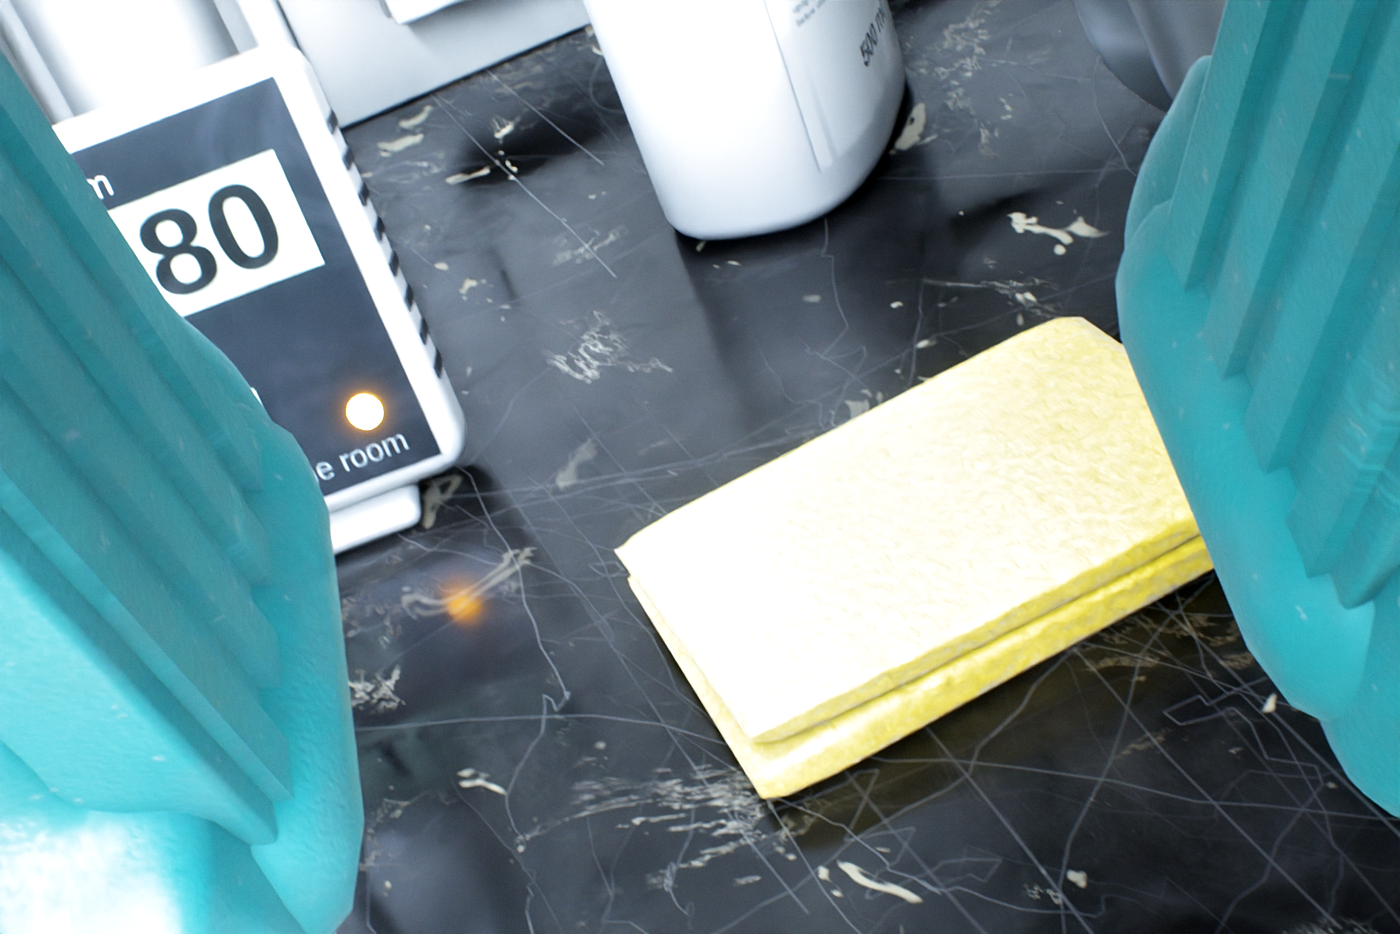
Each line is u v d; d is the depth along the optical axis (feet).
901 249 1.434
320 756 0.263
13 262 0.208
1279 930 0.858
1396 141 0.210
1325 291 0.235
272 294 1.287
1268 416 0.260
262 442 0.288
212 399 0.267
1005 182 1.463
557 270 1.587
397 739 1.168
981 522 1.065
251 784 0.246
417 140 1.905
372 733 1.181
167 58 1.897
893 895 0.946
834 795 1.012
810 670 1.016
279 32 1.913
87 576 0.202
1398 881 0.858
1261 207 0.249
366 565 1.331
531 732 1.133
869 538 1.085
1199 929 0.872
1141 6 1.186
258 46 1.921
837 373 1.330
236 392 0.298
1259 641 0.268
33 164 0.220
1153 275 0.288
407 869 1.074
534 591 1.243
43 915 0.232
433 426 1.331
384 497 1.356
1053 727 1.000
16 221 0.207
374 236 1.297
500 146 1.827
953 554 1.052
